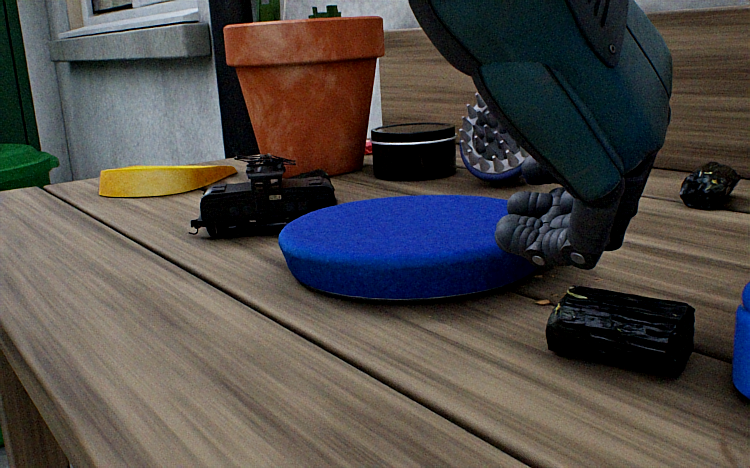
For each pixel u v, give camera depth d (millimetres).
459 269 375
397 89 977
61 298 428
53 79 2556
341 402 285
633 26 262
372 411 277
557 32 232
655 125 264
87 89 2283
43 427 772
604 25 244
